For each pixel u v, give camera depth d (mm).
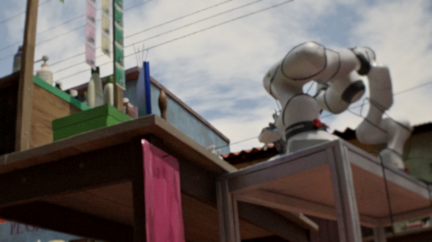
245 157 8449
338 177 1142
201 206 1837
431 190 1737
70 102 1547
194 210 1894
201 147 1278
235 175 1354
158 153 1100
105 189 1539
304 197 1651
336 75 1587
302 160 1217
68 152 1204
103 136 1125
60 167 1233
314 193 1607
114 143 1165
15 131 1349
